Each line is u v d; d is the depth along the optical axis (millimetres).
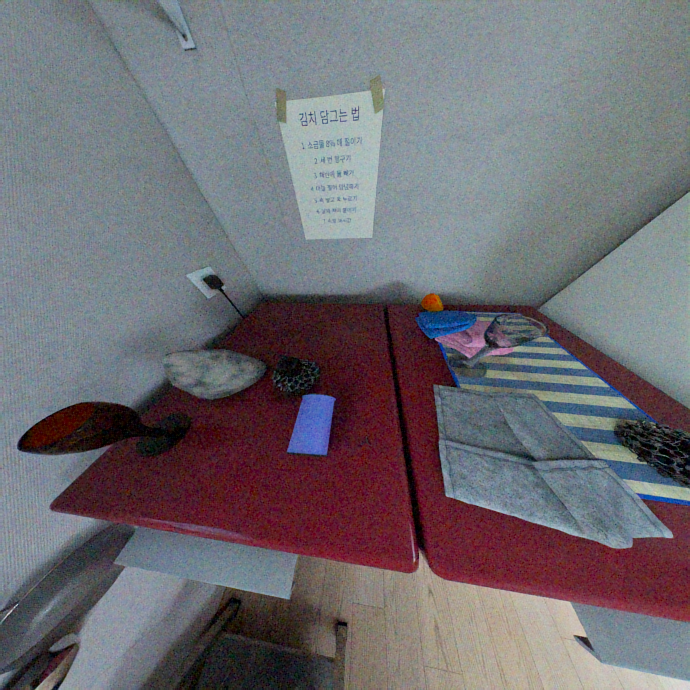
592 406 268
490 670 501
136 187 309
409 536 175
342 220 454
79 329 256
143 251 324
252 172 389
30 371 219
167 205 359
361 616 574
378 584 621
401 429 288
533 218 415
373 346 405
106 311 282
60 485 247
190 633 470
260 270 610
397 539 174
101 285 275
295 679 464
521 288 579
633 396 282
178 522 190
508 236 452
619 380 306
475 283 578
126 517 195
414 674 501
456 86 278
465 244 478
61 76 229
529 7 226
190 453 243
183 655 453
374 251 517
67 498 210
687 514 179
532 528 176
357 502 196
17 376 211
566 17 229
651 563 156
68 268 243
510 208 403
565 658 510
